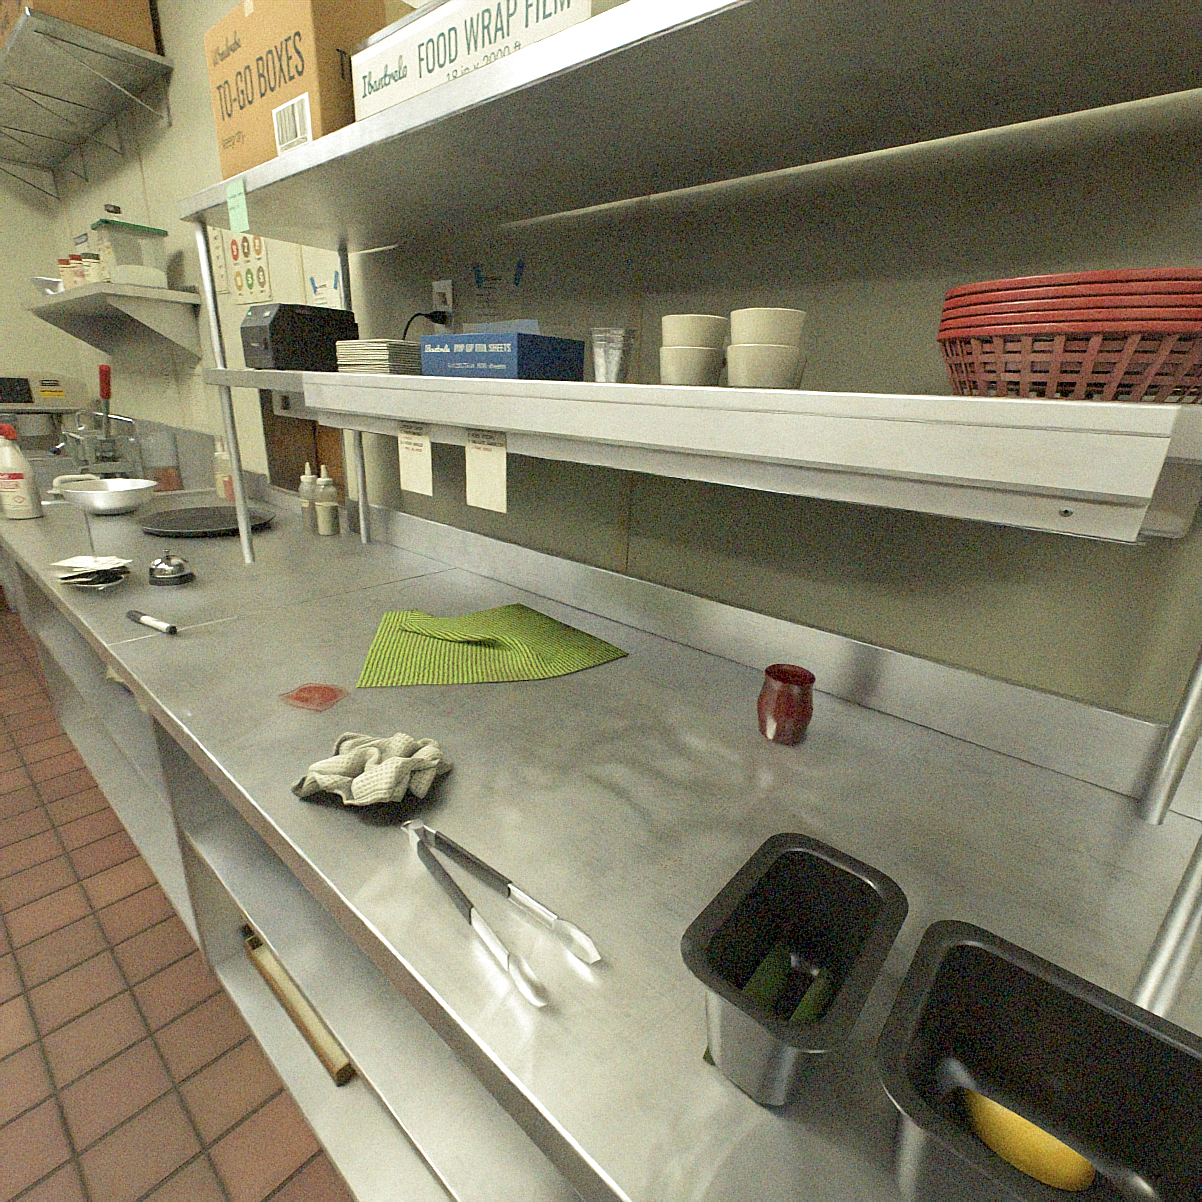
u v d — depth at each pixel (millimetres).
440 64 811
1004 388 531
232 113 1100
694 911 548
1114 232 659
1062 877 608
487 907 542
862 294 830
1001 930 543
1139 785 731
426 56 825
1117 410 374
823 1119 394
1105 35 502
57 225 3252
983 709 823
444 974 479
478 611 1247
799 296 884
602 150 792
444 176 921
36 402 3142
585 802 686
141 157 2324
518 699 904
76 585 1289
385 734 799
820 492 522
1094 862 630
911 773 768
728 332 965
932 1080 415
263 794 675
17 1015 1343
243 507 1457
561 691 934
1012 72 564
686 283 993
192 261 2230
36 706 2558
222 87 1103
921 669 864
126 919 1590
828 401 483
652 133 733
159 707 852
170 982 1431
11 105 2335
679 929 529
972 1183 309
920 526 847
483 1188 671
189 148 2046
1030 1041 398
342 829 628
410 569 1504
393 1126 1027
